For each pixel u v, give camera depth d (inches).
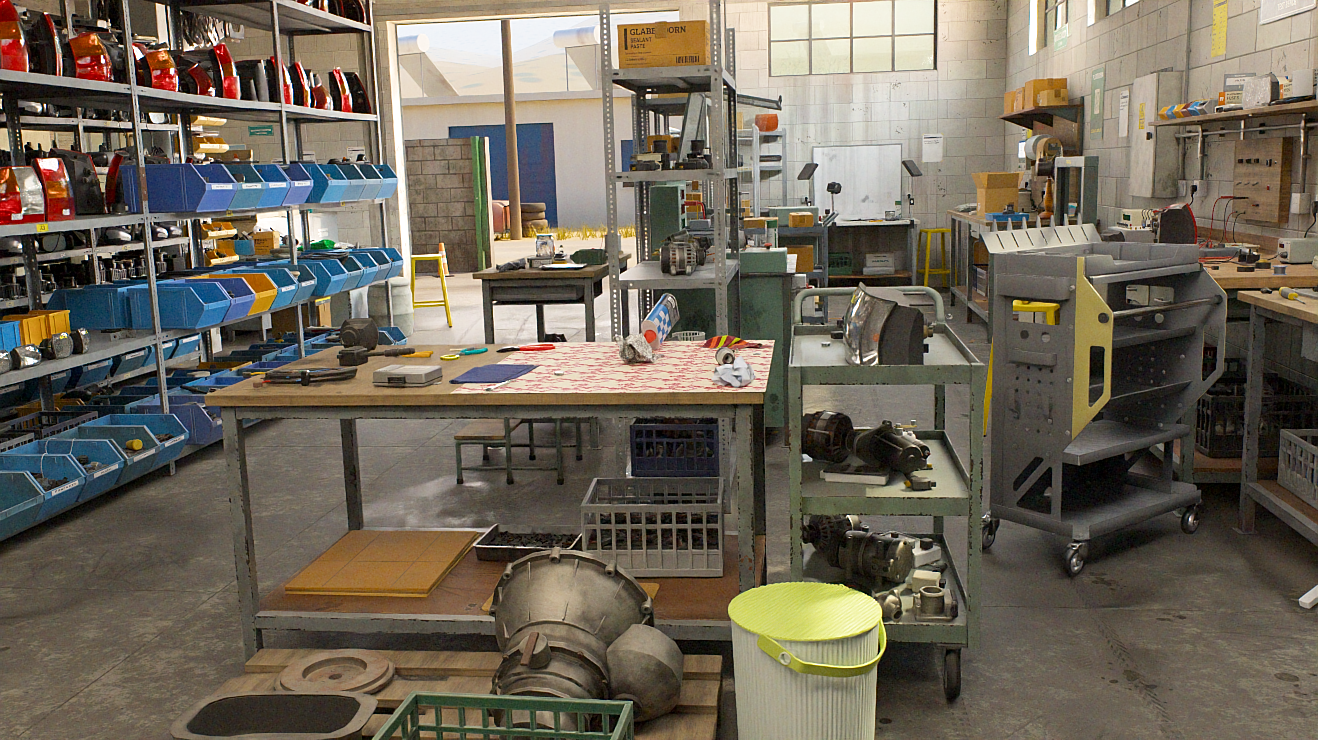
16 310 295.35
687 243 179.61
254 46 519.77
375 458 221.71
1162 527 165.63
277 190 243.84
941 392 137.91
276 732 98.82
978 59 480.18
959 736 107.18
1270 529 163.24
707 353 134.34
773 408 219.49
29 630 140.30
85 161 216.50
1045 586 144.17
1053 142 349.27
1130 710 111.17
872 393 269.53
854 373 109.78
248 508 121.59
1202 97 241.91
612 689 95.82
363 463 218.08
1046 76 398.84
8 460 181.46
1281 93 186.67
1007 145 477.49
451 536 144.61
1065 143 361.78
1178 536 161.49
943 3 478.19
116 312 217.64
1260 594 139.33
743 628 97.86
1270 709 110.48
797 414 109.94
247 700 98.62
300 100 275.16
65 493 176.52
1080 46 348.96
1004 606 138.20
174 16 260.64
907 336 111.15
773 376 218.45
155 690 122.43
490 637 133.70
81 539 176.20
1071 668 120.74
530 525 144.88
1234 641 126.14
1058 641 127.60
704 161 183.45
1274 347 205.71
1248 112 191.91
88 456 190.99
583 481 200.34
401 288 387.68
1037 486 164.86
